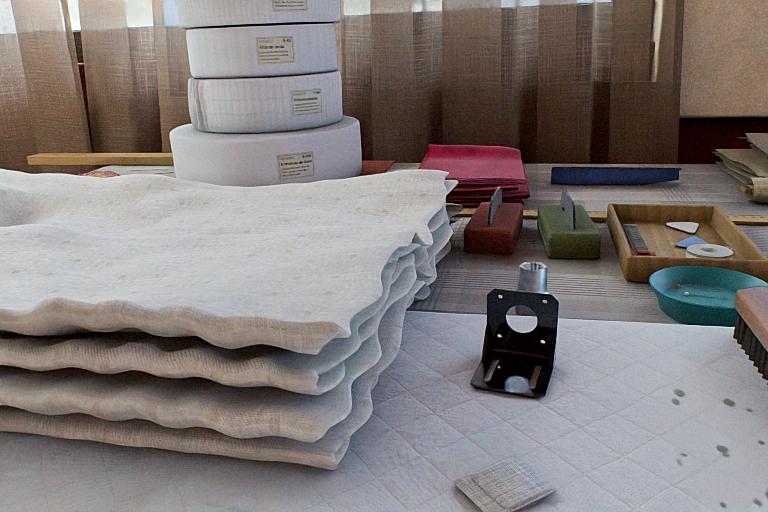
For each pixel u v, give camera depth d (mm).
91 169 1500
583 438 370
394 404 409
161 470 358
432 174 759
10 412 391
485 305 604
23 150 1566
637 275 634
